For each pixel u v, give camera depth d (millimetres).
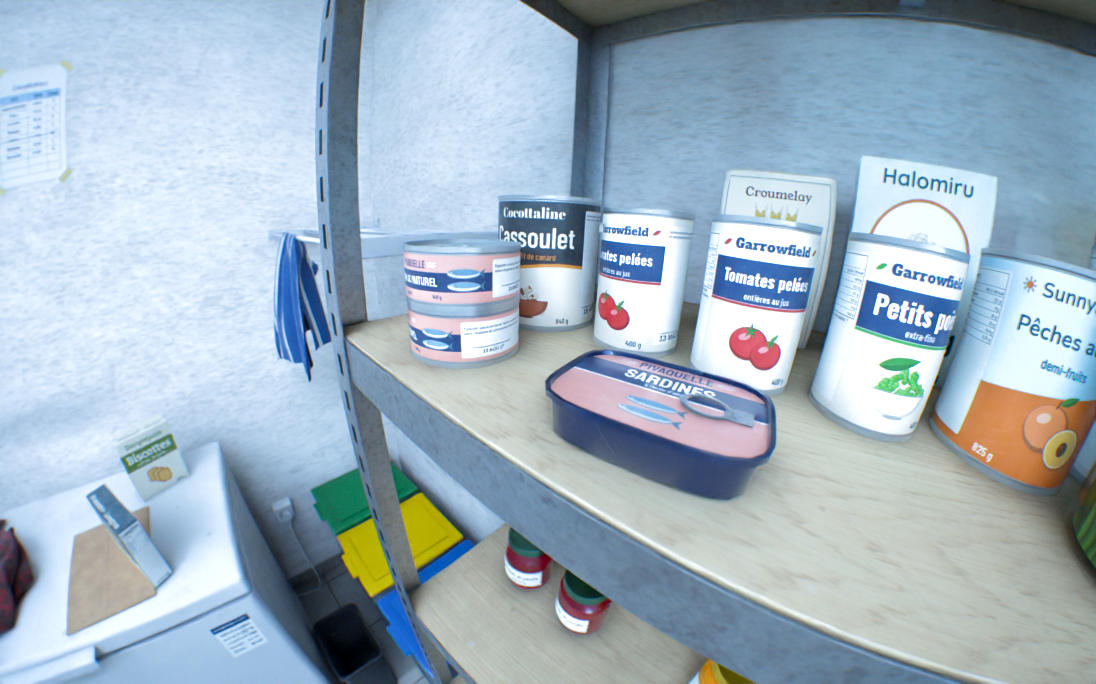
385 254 402
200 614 372
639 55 425
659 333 249
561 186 570
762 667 76
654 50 409
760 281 180
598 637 378
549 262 284
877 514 98
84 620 212
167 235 641
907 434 141
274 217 866
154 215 601
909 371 131
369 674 715
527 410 177
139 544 334
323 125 215
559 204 270
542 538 136
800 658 67
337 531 934
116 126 456
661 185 457
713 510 112
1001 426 97
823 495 113
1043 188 151
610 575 113
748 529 102
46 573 226
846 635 60
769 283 177
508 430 159
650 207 476
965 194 164
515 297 236
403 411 206
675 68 399
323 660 736
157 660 288
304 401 1059
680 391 158
